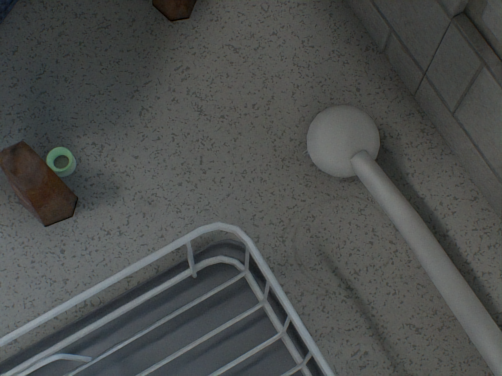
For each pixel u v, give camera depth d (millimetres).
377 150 582
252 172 613
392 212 559
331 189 610
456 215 606
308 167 615
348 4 656
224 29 649
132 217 601
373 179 566
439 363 573
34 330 575
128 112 626
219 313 579
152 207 604
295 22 652
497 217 606
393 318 582
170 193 607
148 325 575
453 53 542
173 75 636
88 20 650
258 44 646
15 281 585
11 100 628
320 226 601
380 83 637
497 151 555
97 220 600
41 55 640
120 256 592
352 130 576
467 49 523
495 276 592
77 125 622
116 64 638
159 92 632
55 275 587
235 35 648
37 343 559
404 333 579
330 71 640
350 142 575
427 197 610
